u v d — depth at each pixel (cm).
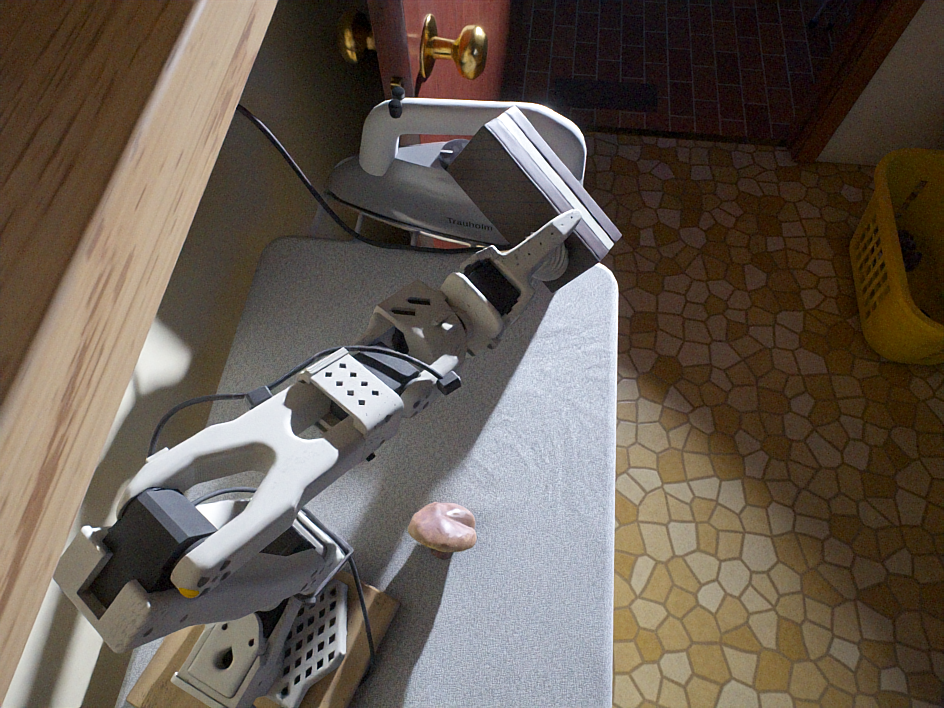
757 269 165.0
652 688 122.4
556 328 58.9
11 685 39.9
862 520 136.2
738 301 160.8
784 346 155.0
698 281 163.6
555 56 201.8
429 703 45.4
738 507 137.7
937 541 134.1
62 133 9.7
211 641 39.4
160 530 25.3
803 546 133.9
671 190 177.1
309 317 59.7
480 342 39.2
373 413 31.4
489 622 47.7
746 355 154.0
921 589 129.9
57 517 8.7
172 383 55.2
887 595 129.4
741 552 133.5
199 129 11.4
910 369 151.8
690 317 158.9
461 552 50.0
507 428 54.5
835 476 140.5
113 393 9.7
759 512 137.1
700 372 152.1
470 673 46.2
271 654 40.4
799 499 138.3
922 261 165.1
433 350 35.8
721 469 141.4
